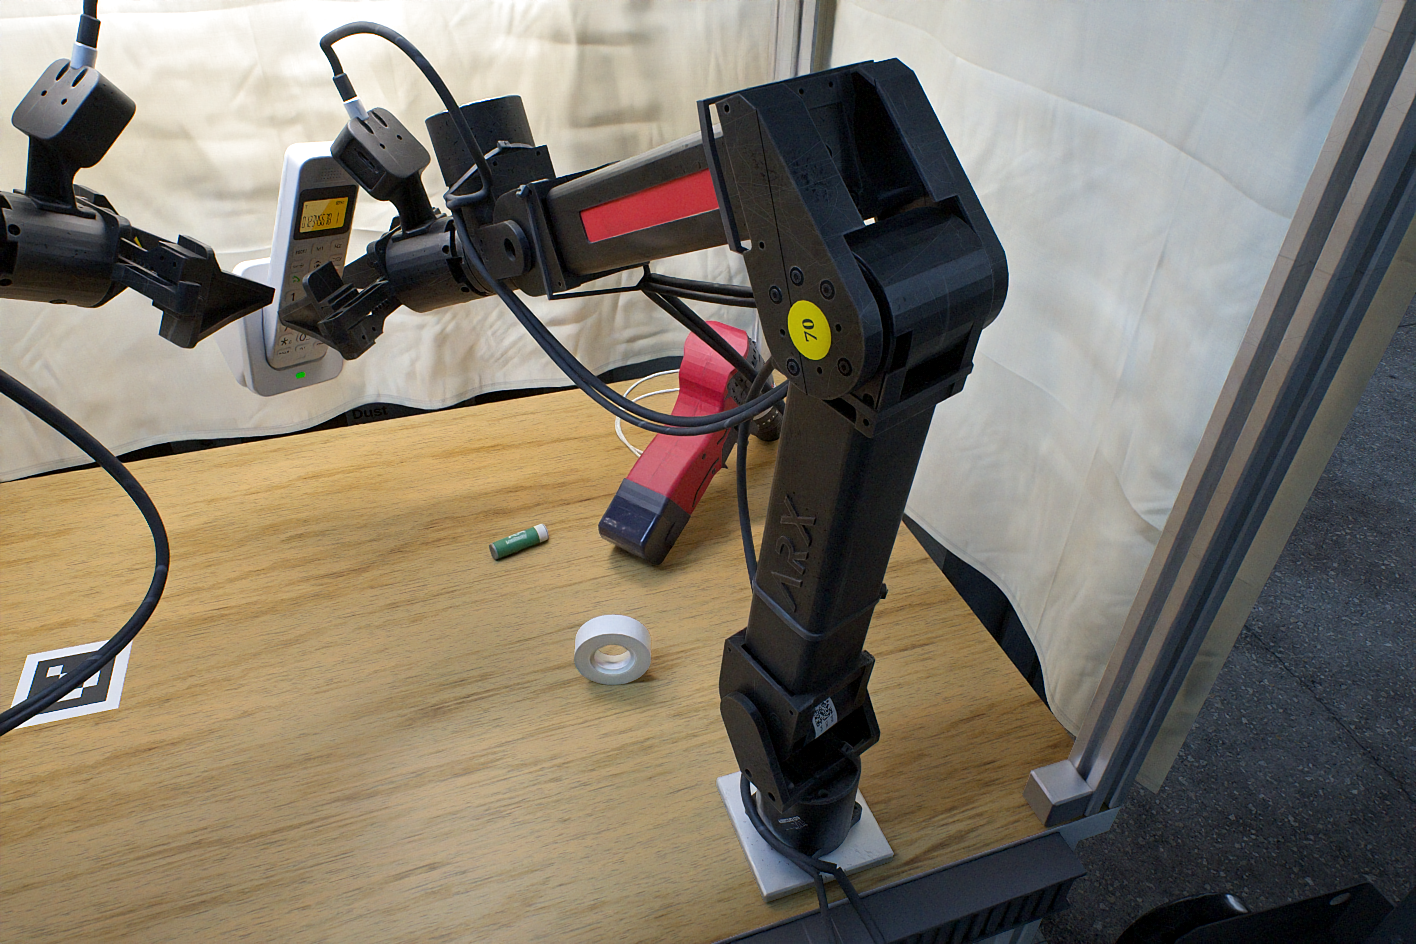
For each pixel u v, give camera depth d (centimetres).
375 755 65.2
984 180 67.1
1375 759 160.4
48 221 51.5
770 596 49.1
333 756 65.0
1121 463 59.7
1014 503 74.5
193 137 77.1
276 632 73.8
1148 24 52.9
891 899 58.1
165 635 73.3
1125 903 139.6
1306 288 40.4
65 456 88.8
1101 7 55.1
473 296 64.1
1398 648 180.4
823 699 51.8
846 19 81.1
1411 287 41.4
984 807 62.9
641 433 95.7
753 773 55.0
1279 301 41.8
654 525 77.2
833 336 35.5
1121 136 56.4
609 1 82.3
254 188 80.8
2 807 61.5
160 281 54.5
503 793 63.0
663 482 78.3
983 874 59.5
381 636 73.7
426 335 93.4
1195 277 51.4
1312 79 42.5
